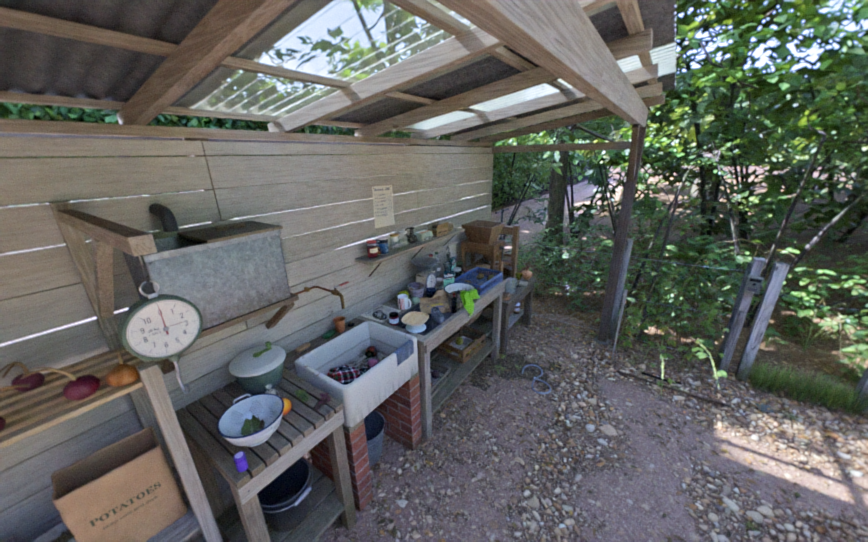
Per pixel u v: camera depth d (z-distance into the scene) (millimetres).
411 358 2036
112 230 728
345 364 2163
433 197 2929
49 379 1114
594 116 3041
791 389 2735
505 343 3364
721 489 2021
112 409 1342
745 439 2333
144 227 1320
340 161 2042
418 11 895
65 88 1107
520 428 2465
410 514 1904
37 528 1225
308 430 1410
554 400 2771
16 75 999
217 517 1712
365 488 1902
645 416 2570
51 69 980
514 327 3941
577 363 3233
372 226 2371
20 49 873
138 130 1267
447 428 2481
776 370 2864
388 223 2489
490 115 2336
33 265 1100
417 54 1169
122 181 1244
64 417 939
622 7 1059
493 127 2979
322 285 2098
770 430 2438
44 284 1128
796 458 2198
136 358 1203
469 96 1744
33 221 1084
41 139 1067
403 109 2050
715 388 2798
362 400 1723
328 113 1507
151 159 1301
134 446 1253
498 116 2306
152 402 1071
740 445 2299
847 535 1766
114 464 1220
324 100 1497
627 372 3085
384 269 2560
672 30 1415
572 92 2008
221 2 723
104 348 1286
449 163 3042
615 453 2274
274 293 1535
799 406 2654
